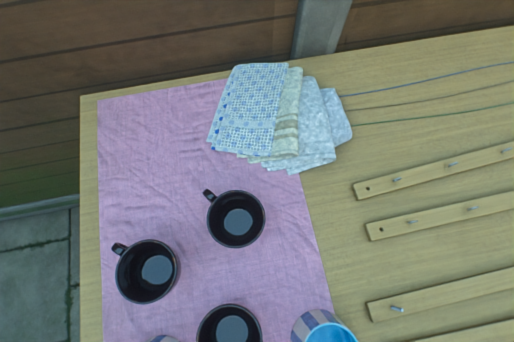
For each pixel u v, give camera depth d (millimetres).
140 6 497
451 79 645
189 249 524
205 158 581
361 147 590
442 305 482
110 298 497
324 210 548
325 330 476
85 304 495
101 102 624
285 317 488
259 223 513
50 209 1357
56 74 602
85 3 472
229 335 473
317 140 546
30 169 967
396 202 553
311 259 518
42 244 1347
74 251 1337
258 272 511
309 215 544
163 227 537
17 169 949
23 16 470
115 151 586
